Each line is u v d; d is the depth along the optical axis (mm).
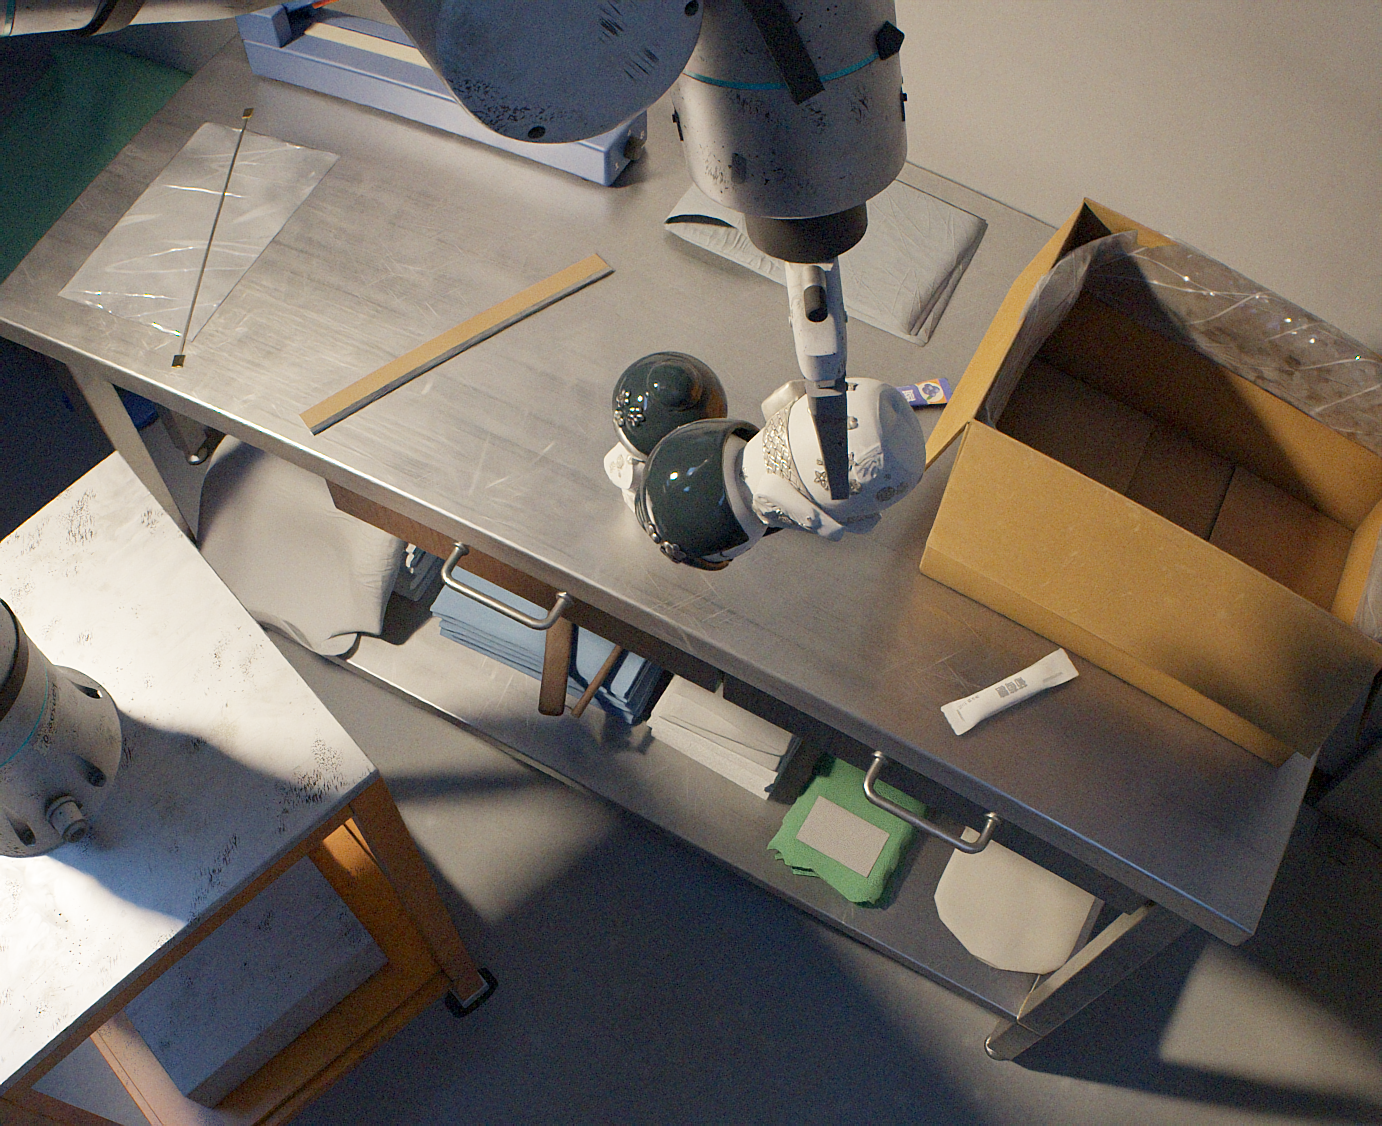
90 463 2121
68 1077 1846
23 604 1125
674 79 472
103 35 1749
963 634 1118
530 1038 1847
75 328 1238
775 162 524
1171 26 995
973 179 1303
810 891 1684
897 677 1109
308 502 1687
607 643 1664
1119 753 1087
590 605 1252
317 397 1200
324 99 1314
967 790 1105
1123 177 1189
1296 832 1896
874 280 1215
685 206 1220
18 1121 1082
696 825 1711
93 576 1129
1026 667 1109
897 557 1139
